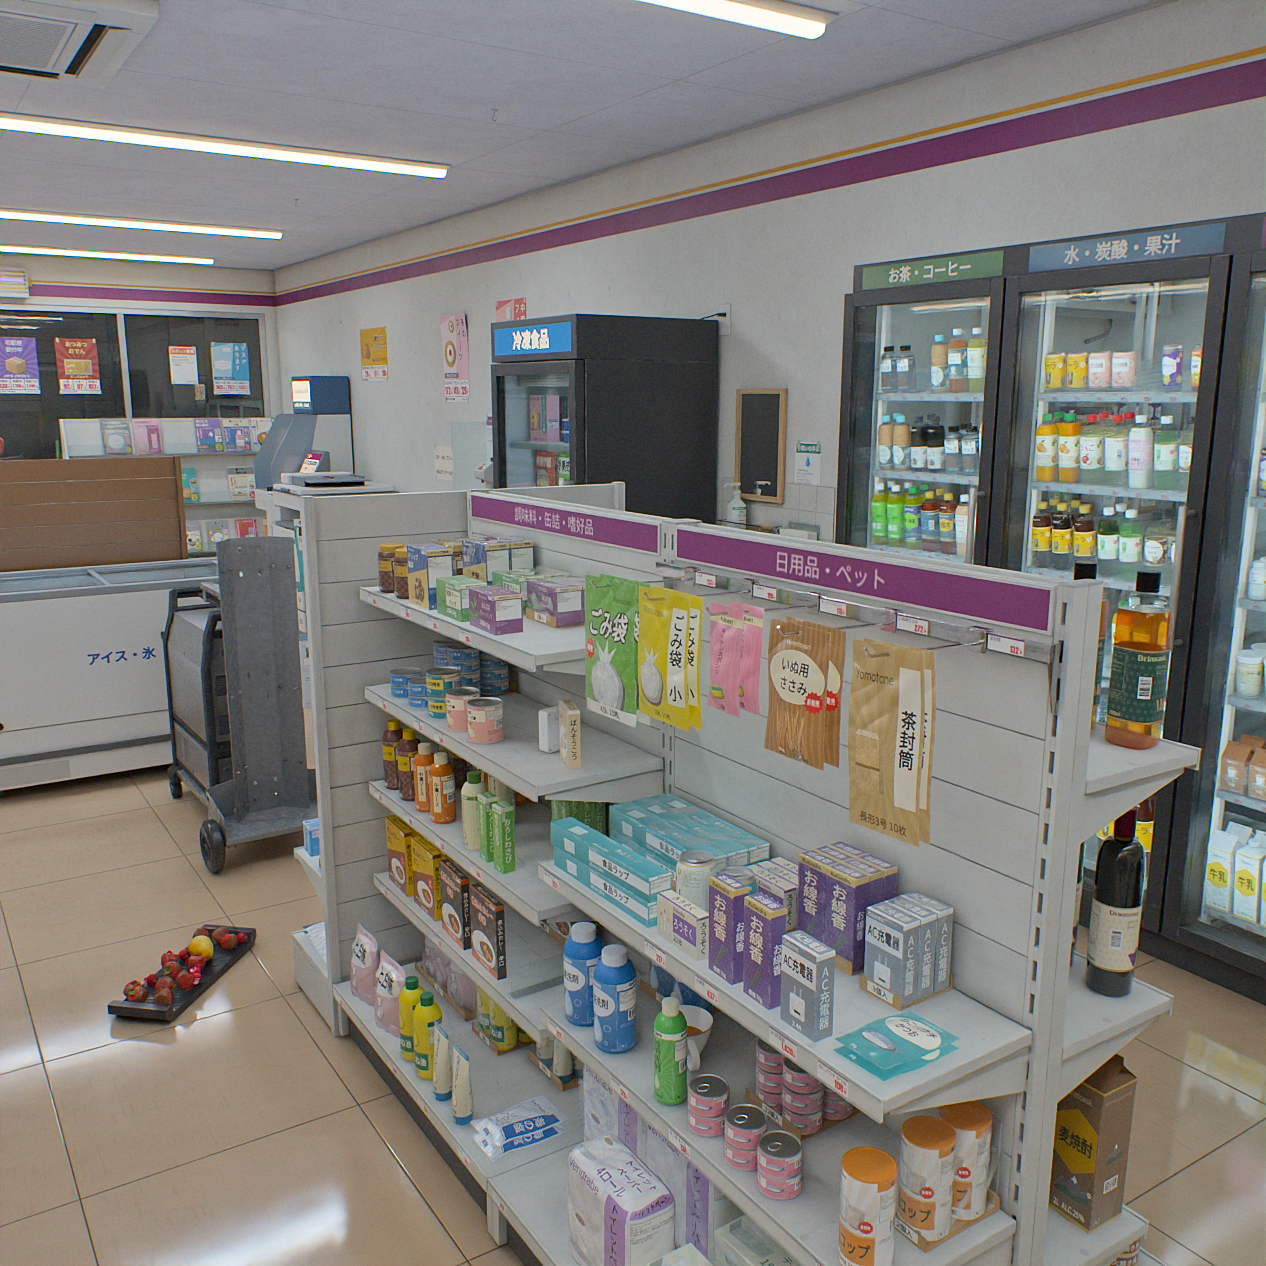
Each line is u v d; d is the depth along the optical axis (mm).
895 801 1472
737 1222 1916
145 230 7450
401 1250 2254
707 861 1867
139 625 4879
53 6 3017
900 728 1456
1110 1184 1845
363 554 2831
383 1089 2777
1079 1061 1685
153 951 3463
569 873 2111
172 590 4639
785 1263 1826
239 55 3611
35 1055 2916
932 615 1665
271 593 4159
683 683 1845
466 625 2360
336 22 3289
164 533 5560
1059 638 1488
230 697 4068
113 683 4863
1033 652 1485
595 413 4554
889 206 3976
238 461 9865
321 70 3775
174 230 7136
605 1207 1872
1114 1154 1835
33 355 8957
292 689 4215
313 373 9233
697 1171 1948
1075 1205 1857
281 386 9977
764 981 1648
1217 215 3034
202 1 3117
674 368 4721
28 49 3384
